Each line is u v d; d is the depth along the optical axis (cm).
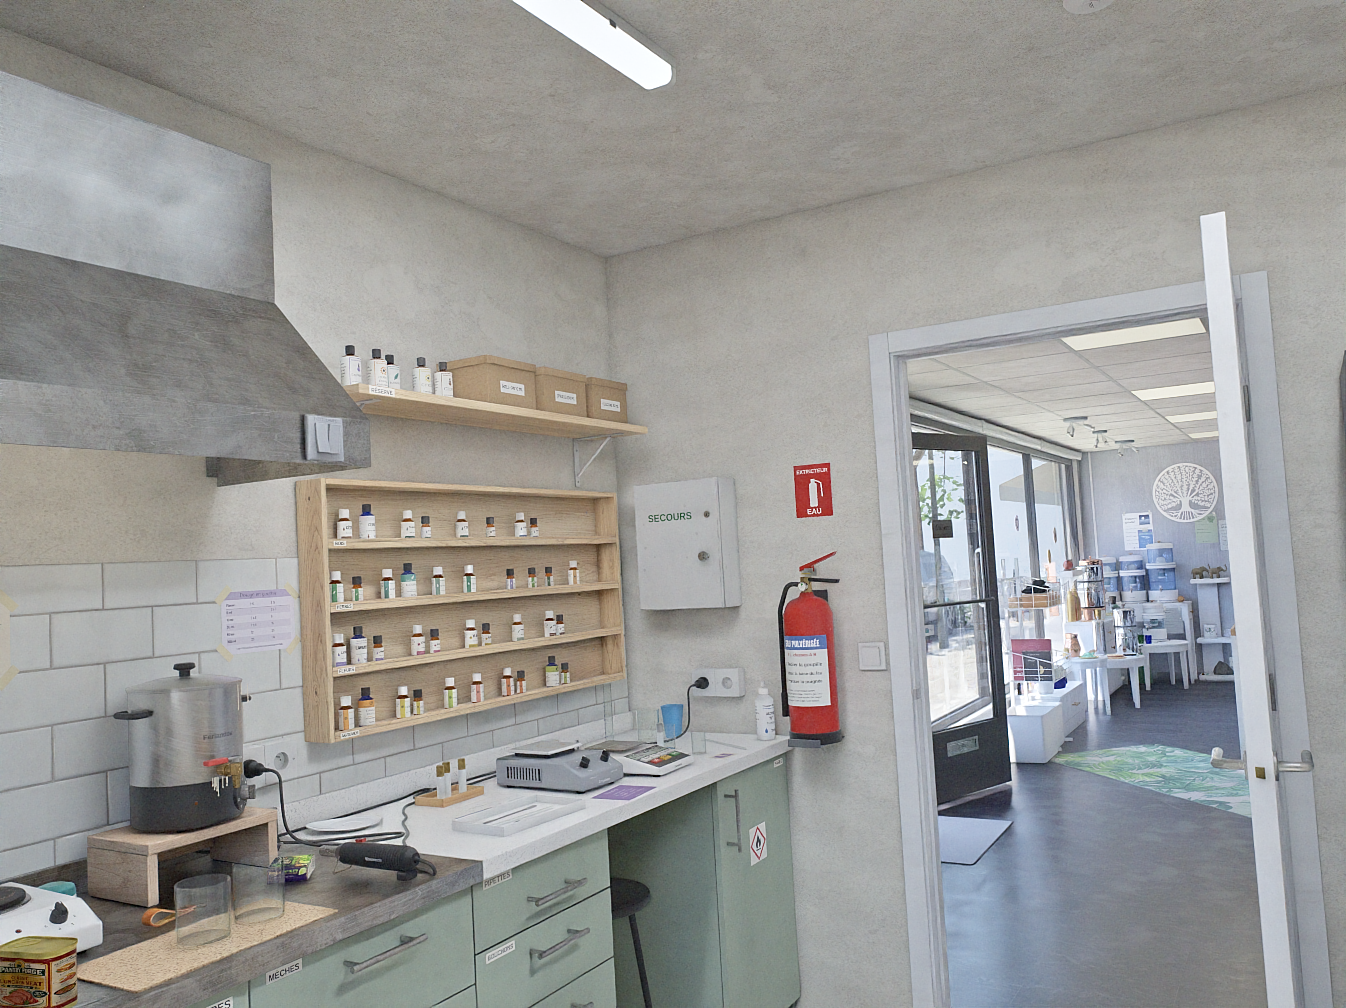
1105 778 647.7
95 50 208.1
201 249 207.2
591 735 335.2
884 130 269.1
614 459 361.8
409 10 199.8
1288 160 262.1
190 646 220.5
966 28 218.5
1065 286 288.4
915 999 303.6
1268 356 262.2
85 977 151.7
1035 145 284.9
